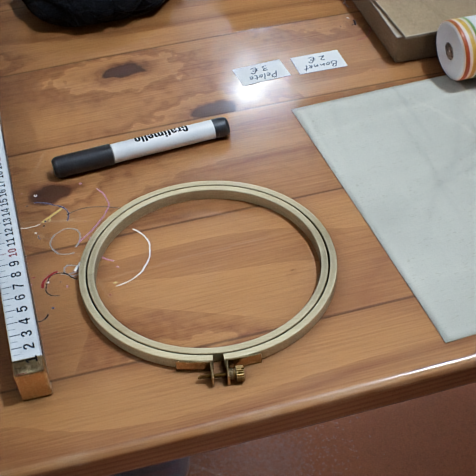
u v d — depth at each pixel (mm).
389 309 581
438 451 1366
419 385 551
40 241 635
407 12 769
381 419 1410
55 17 807
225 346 555
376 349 560
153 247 627
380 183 663
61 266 618
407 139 696
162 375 552
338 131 706
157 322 581
